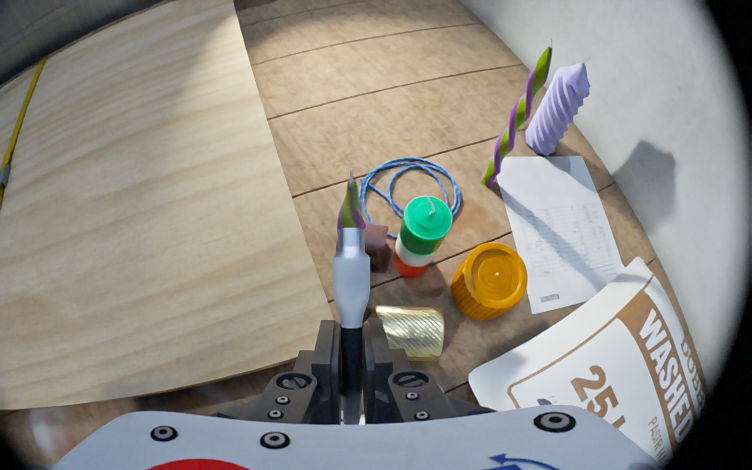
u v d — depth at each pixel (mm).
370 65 735
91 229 459
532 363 365
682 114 386
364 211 560
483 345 457
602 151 607
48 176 511
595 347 342
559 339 382
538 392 336
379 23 820
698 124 358
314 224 554
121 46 695
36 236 451
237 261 438
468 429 52
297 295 417
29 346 360
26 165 528
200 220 467
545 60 360
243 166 509
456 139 634
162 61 647
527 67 752
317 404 85
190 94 590
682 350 318
